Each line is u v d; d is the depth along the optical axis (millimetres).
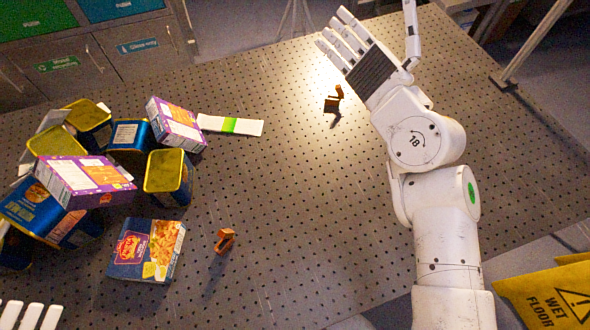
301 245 687
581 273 1060
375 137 830
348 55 506
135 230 676
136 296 642
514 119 848
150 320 618
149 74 1714
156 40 1564
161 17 1478
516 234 687
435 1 1685
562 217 704
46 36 1383
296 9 1645
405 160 404
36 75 1515
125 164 755
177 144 747
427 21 1072
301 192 753
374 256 671
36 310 354
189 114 840
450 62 967
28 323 349
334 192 751
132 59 1607
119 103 917
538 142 808
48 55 1454
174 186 674
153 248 654
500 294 1346
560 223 700
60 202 542
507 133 825
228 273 661
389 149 419
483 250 671
